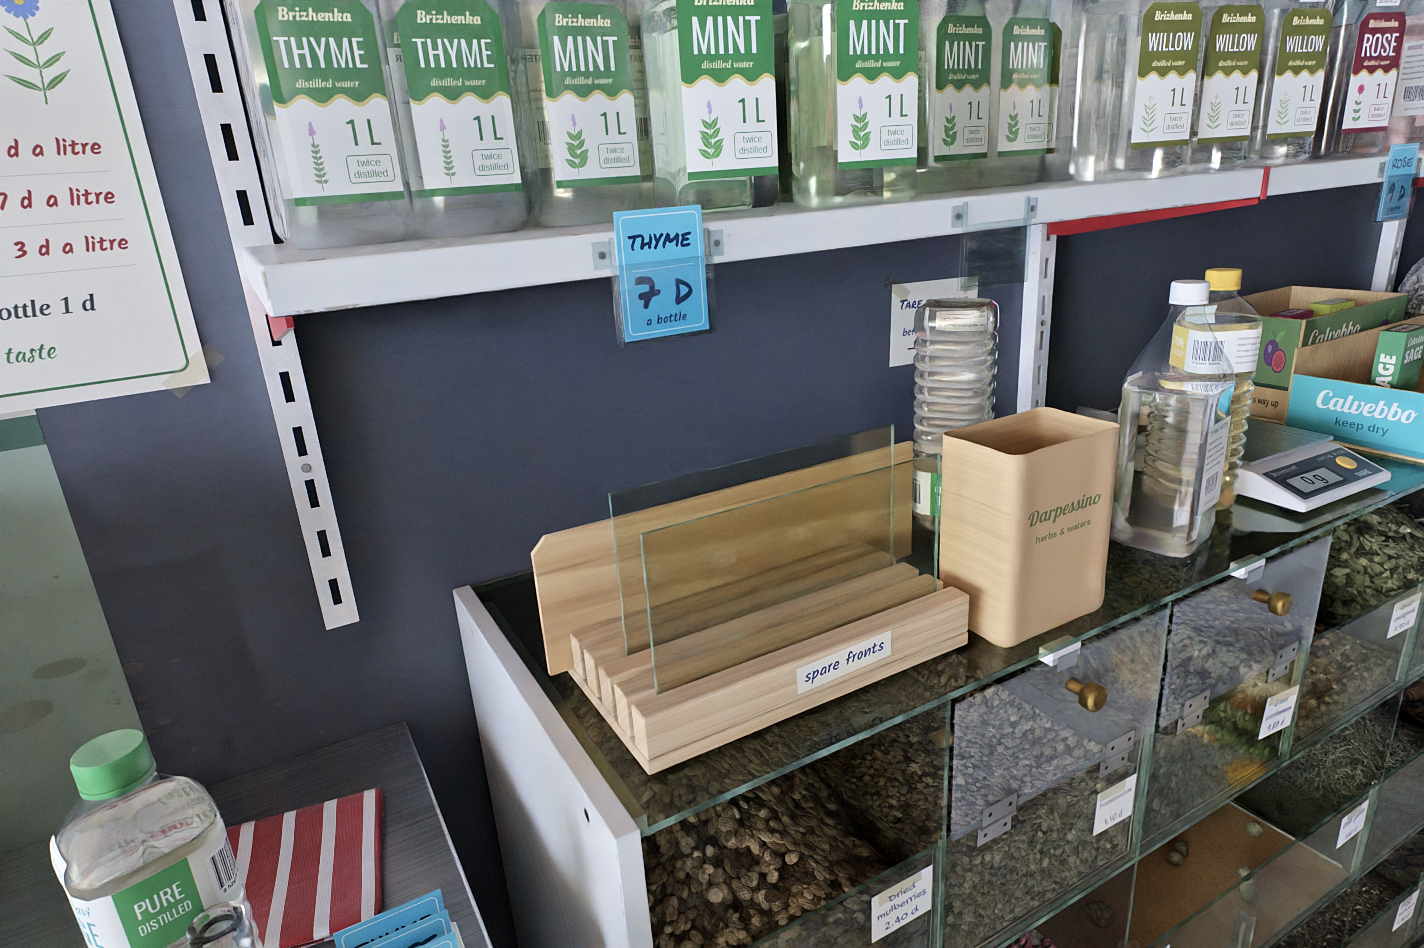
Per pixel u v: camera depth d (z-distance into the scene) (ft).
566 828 2.139
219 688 2.648
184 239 2.302
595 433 3.050
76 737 2.488
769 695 2.048
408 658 2.925
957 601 2.298
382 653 2.875
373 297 1.660
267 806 2.575
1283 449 3.264
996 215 2.402
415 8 1.857
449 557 2.903
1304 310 4.107
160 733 2.598
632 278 1.904
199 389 2.411
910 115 2.189
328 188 1.864
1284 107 2.993
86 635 2.432
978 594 2.395
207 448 2.459
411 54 1.877
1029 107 2.794
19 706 2.397
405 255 1.670
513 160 2.042
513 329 2.807
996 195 2.386
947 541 2.451
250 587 2.615
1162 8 2.570
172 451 2.418
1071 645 2.399
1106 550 2.456
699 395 3.221
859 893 2.393
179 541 2.486
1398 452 3.513
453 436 2.801
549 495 3.025
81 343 2.245
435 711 3.027
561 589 2.225
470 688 3.070
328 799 2.587
